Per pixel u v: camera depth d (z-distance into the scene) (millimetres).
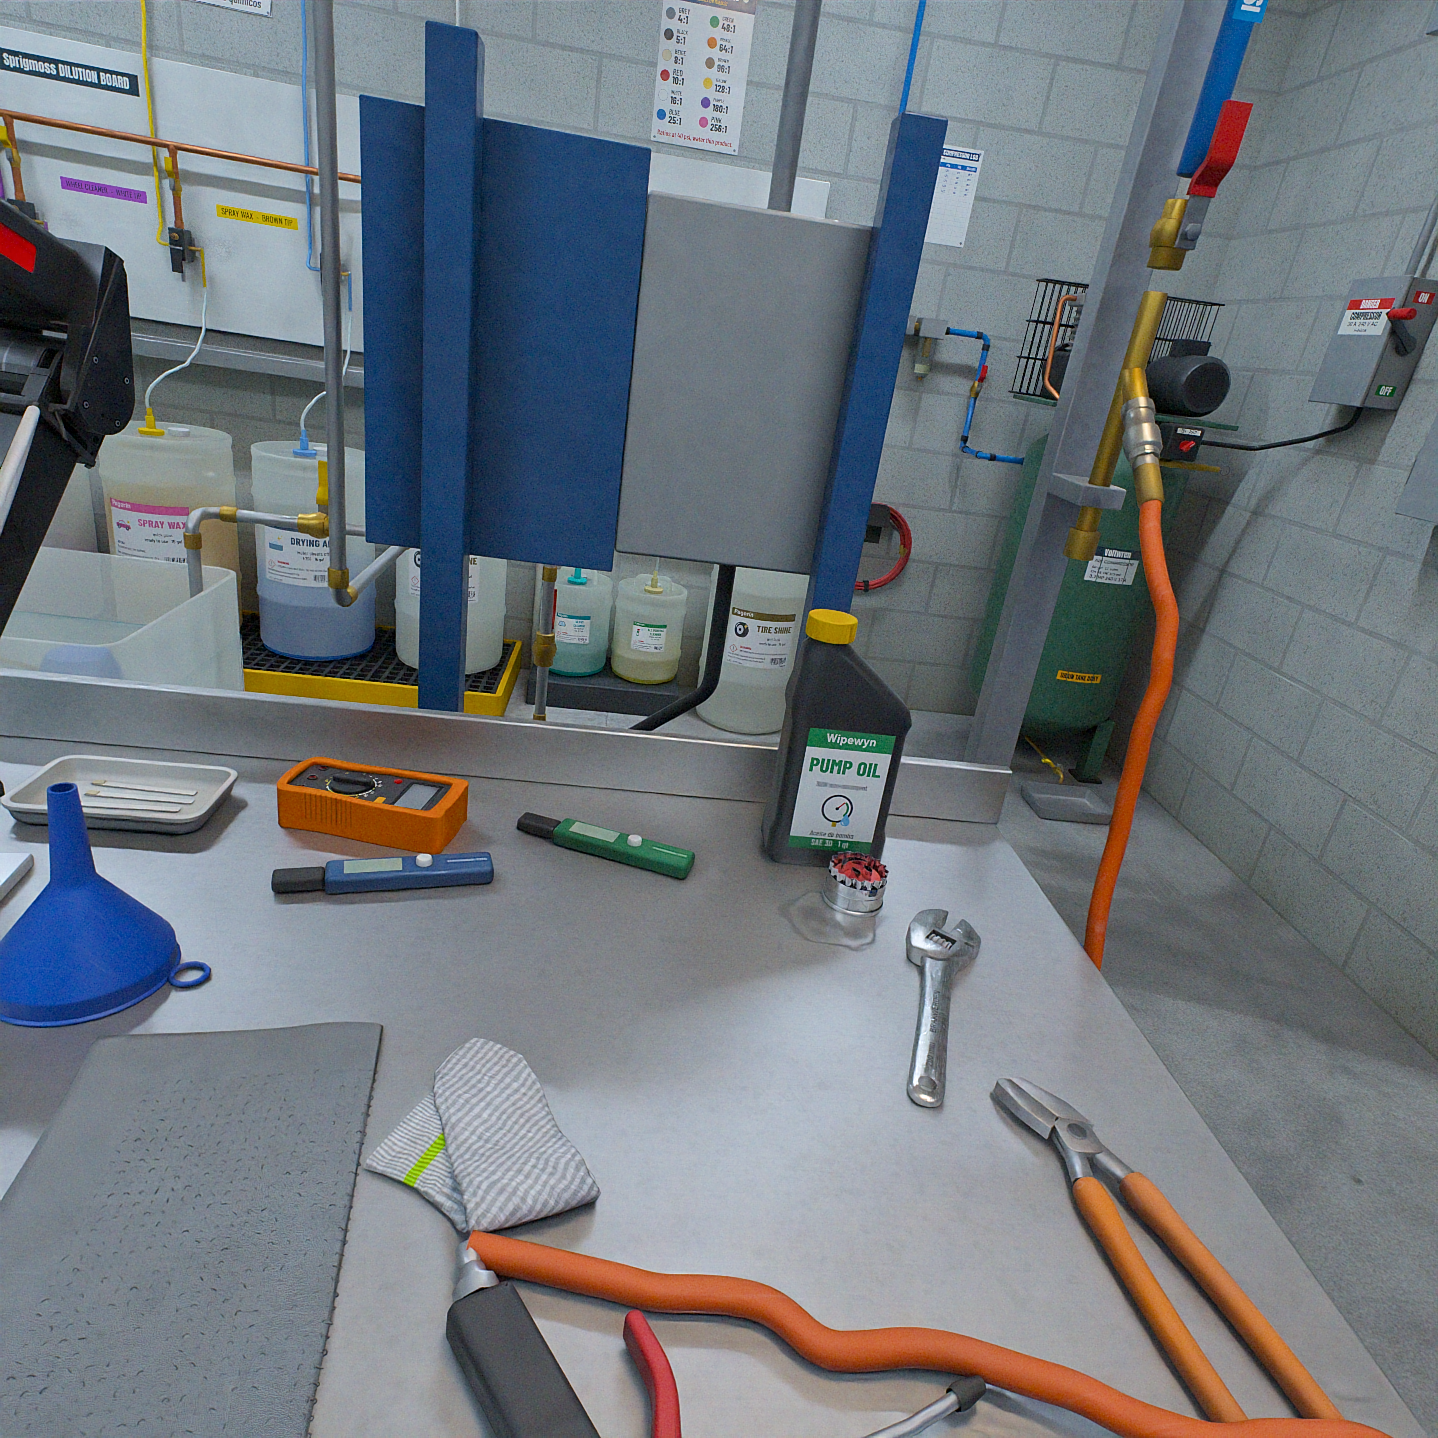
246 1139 486
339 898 691
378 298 845
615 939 690
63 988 546
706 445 912
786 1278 462
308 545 2994
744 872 800
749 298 865
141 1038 537
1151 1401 434
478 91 766
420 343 861
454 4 2889
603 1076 565
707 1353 424
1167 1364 452
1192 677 3224
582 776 899
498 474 909
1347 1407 447
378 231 825
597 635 3380
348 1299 425
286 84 2912
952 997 682
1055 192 3192
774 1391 413
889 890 806
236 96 2915
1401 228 2563
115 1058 522
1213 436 3254
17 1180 451
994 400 3434
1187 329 3389
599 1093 552
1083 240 3254
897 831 908
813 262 857
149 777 798
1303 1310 490
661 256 847
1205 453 3287
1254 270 3142
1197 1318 476
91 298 632
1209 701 3121
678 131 3046
